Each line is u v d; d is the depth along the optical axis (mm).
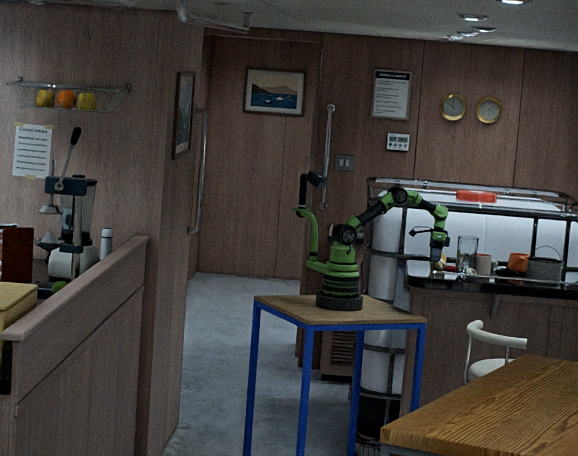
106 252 5511
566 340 5465
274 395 7456
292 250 11238
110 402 5079
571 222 6240
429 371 5513
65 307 4174
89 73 5571
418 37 7334
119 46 5551
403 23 4883
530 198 7154
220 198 11225
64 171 4860
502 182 7934
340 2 3437
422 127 7926
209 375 7800
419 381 5288
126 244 5348
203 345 8575
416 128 7929
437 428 3154
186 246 6503
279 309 5277
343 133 7958
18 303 3859
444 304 5479
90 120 5592
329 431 6816
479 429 3169
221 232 11257
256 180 11191
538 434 3158
